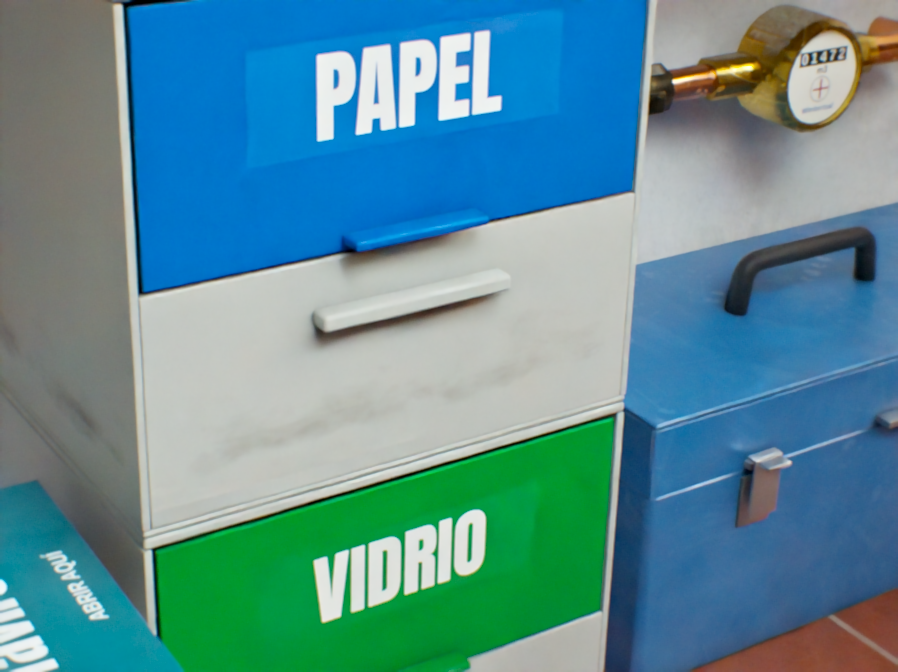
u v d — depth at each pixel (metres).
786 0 1.214
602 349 0.861
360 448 0.797
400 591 0.845
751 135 1.244
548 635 0.919
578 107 0.794
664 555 1.024
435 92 0.745
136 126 0.672
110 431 0.754
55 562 0.747
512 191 0.790
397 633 0.855
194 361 0.728
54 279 0.776
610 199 0.827
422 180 0.759
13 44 0.755
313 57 0.705
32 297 0.809
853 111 1.295
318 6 0.698
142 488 0.738
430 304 0.773
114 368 0.733
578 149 0.803
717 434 1.010
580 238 0.825
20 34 0.744
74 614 0.712
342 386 0.778
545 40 0.768
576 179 0.809
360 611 0.835
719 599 1.069
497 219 0.832
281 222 0.726
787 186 1.286
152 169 0.683
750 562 1.073
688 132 1.208
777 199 1.285
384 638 0.851
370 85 0.725
